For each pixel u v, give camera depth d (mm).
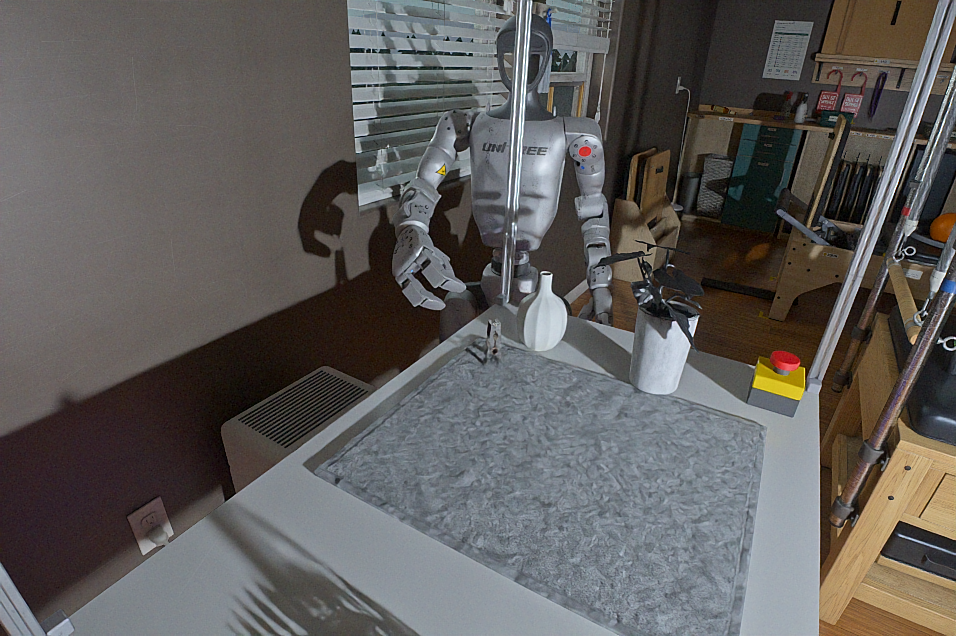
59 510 884
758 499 616
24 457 815
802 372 778
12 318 753
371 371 1560
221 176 984
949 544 1158
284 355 1248
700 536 560
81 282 824
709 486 628
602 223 1203
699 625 468
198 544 532
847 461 1585
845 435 1700
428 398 773
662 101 3493
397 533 558
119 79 788
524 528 565
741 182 4199
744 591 500
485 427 717
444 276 844
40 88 705
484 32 1708
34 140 717
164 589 484
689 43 3709
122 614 458
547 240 2436
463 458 661
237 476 1075
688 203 4550
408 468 641
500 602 489
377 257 1441
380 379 1610
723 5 4153
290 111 1074
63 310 811
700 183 4611
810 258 2633
